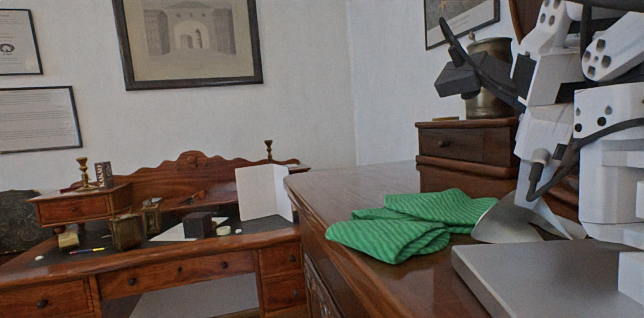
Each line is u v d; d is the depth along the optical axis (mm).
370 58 1733
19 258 1175
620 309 155
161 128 1742
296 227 1280
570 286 178
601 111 167
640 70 158
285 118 1914
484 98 654
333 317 502
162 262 1140
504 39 634
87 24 1603
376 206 443
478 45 655
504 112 649
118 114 1681
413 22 1293
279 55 1866
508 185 500
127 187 1618
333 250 352
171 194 1708
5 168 1578
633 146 169
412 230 285
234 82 1788
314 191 572
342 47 1958
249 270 1227
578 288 175
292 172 1623
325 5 1904
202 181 1743
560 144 216
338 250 332
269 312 1248
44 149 1596
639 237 166
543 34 207
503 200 286
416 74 1315
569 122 208
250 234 1240
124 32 1627
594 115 171
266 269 1222
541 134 220
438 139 727
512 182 518
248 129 1864
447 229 322
